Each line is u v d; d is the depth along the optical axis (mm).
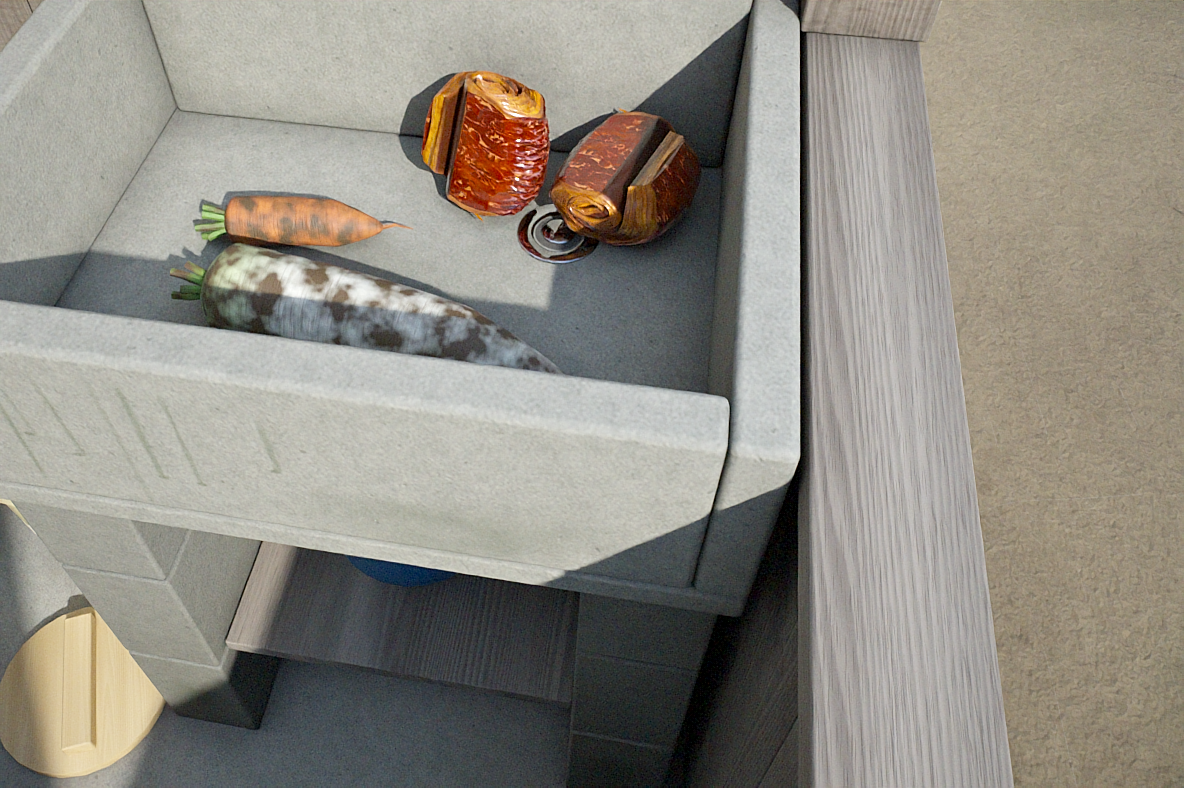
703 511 547
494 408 518
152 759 1141
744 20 754
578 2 767
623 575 619
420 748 1143
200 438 585
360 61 846
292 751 1144
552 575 637
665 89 812
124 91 836
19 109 704
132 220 840
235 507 645
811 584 464
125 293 788
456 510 595
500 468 551
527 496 568
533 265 799
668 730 919
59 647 1212
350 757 1138
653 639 777
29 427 613
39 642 1217
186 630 948
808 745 423
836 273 586
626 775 1038
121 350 547
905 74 704
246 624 1023
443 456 552
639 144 786
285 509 634
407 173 871
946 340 553
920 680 435
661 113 831
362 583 1049
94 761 1127
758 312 555
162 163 885
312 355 542
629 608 744
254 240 798
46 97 733
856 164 645
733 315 571
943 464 503
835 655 442
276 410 547
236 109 912
